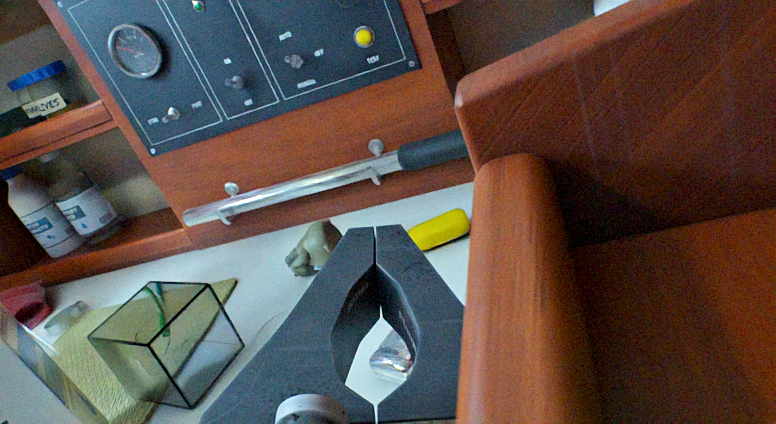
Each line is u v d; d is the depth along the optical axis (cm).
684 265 7.8
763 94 7.5
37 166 93.7
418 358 13.9
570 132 8.2
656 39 7.3
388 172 59.5
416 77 56.8
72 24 59.3
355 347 17.3
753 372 6.0
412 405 12.8
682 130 7.9
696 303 7.1
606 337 7.1
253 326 52.8
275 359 14.2
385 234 18.3
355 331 17.2
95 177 93.0
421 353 14.0
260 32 56.5
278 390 13.4
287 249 64.9
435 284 16.1
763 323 6.5
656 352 6.7
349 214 67.0
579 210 8.9
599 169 8.4
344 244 18.0
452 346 14.1
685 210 8.6
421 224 52.1
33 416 37.1
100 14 58.2
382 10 53.4
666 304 7.3
